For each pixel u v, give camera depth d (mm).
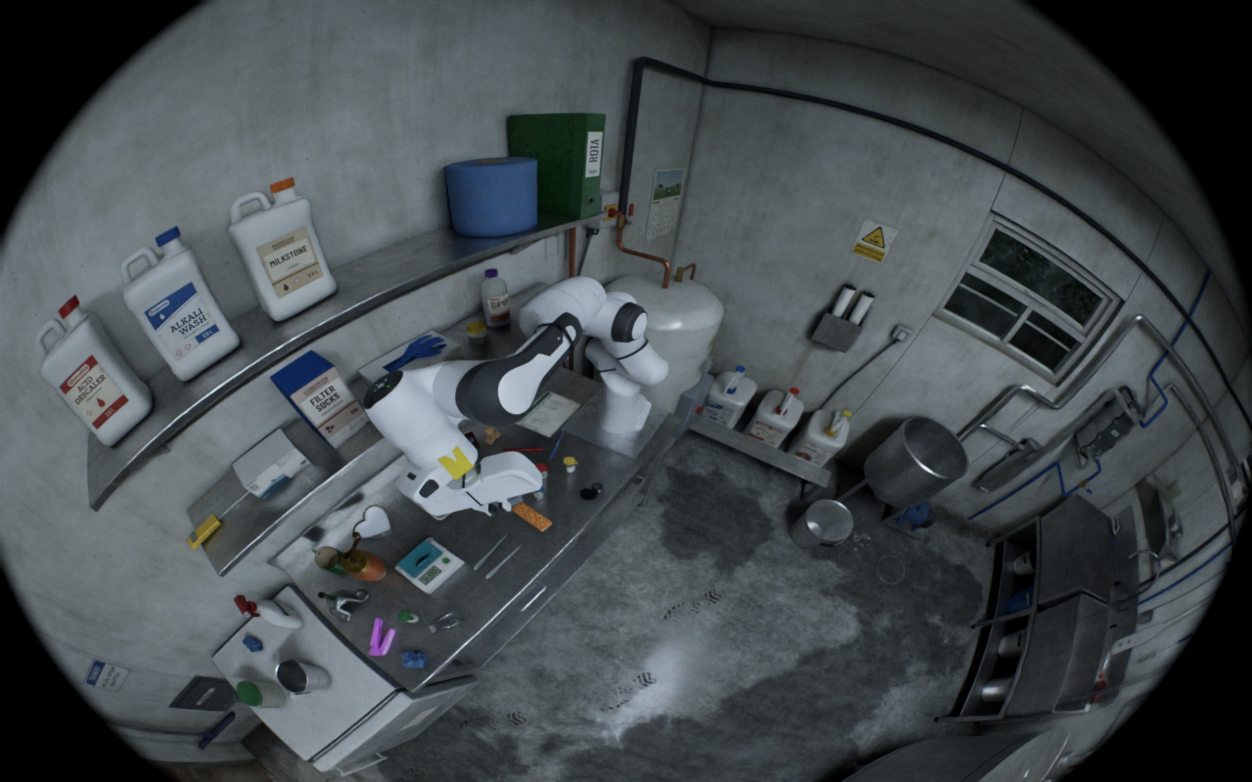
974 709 785
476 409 441
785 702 1211
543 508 1111
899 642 1391
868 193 1212
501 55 519
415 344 842
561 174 766
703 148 1441
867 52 657
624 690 1297
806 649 1437
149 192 197
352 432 716
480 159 699
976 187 881
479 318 1066
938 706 981
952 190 965
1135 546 617
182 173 232
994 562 1695
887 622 1502
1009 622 1187
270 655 617
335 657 687
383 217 653
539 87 678
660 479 2219
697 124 1351
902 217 1200
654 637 1518
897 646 1374
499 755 956
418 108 511
